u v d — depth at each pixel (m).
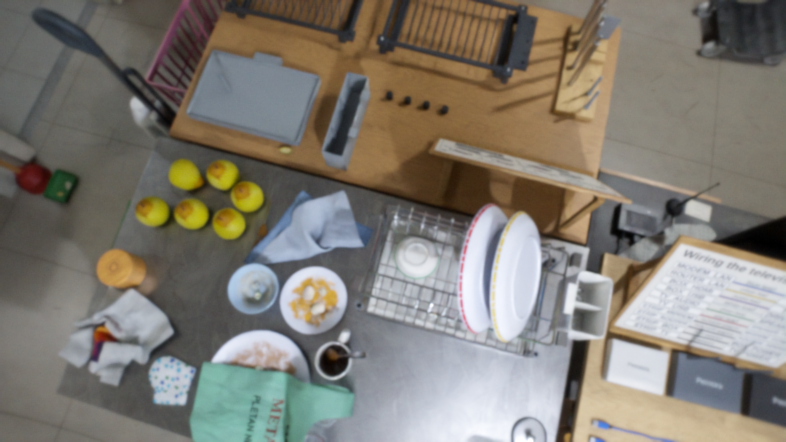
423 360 1.173
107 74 2.247
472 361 1.174
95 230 2.059
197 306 1.198
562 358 1.179
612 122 2.219
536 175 1.032
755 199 2.137
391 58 1.425
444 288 1.166
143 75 2.247
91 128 2.177
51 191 2.094
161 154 1.297
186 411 1.136
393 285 1.199
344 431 1.131
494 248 0.874
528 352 1.133
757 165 2.179
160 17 2.329
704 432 1.139
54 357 1.923
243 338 1.157
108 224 2.066
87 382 1.148
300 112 1.358
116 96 2.219
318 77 1.381
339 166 1.313
